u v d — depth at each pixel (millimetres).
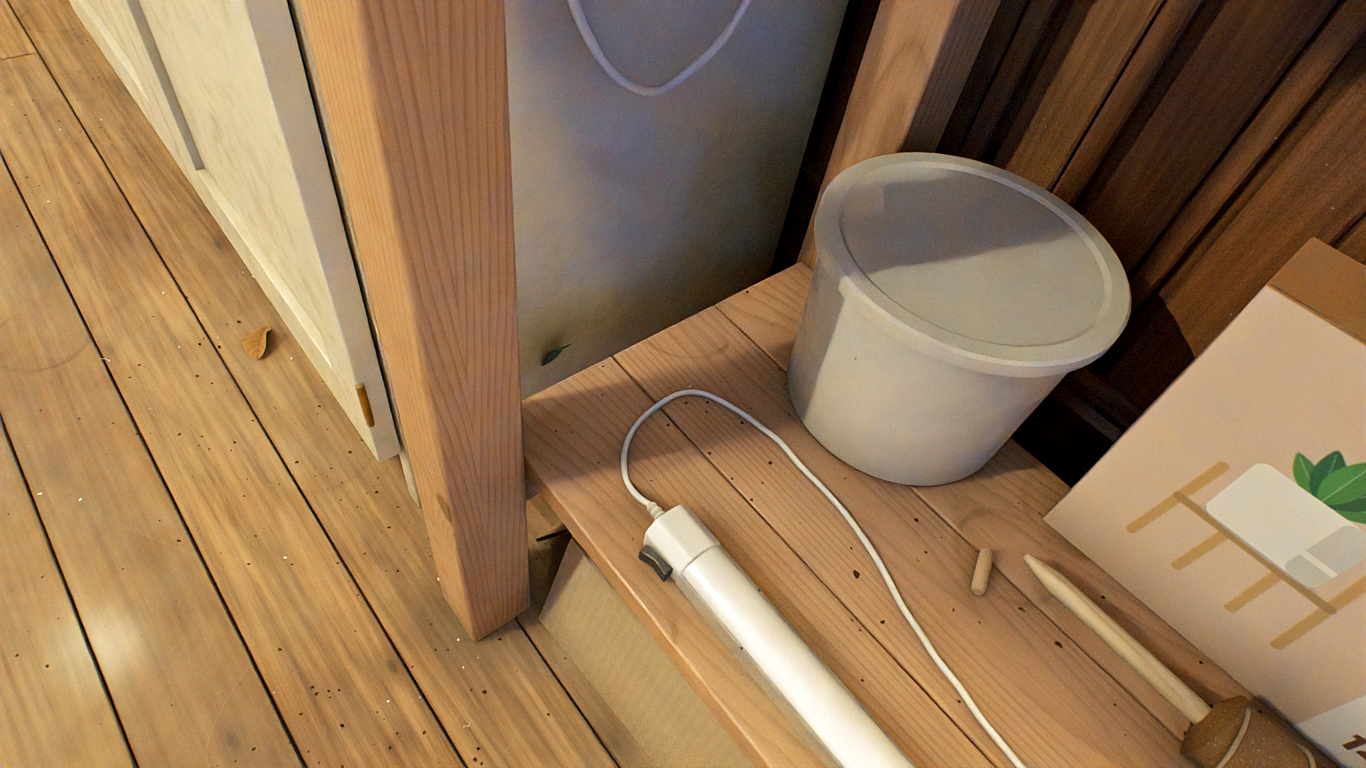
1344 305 333
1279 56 416
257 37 334
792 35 560
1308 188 431
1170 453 403
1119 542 452
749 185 653
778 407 517
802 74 599
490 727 555
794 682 382
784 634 396
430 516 495
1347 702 392
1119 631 416
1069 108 511
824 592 436
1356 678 383
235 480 649
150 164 879
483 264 326
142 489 633
